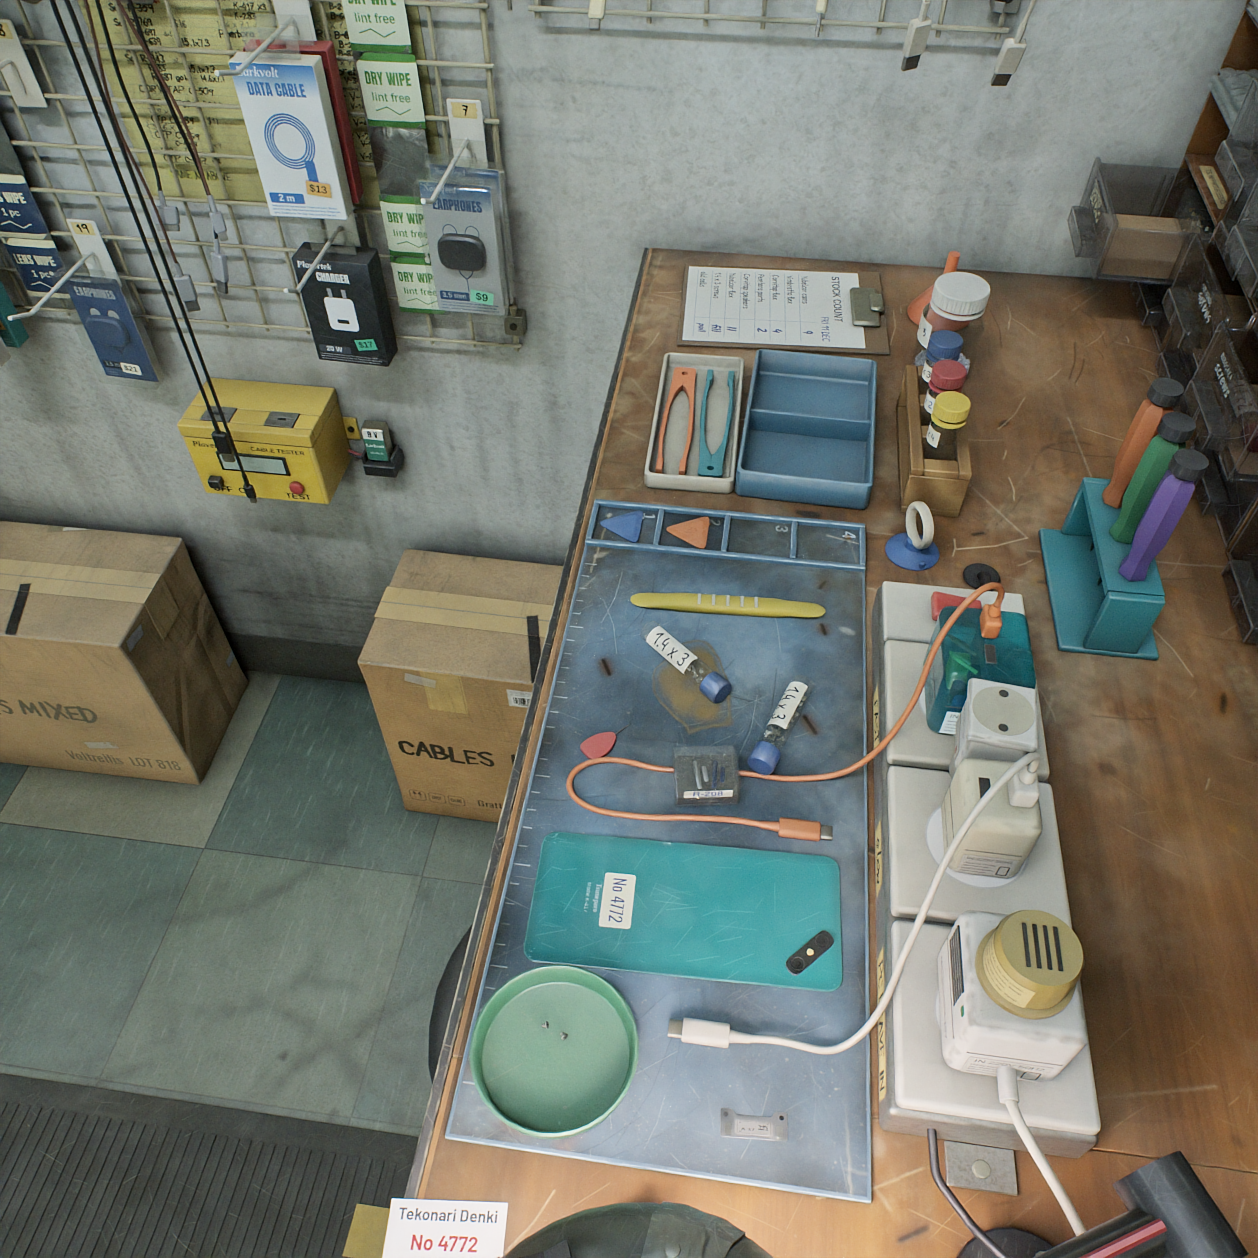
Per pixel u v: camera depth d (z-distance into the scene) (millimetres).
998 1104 437
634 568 689
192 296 1017
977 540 709
